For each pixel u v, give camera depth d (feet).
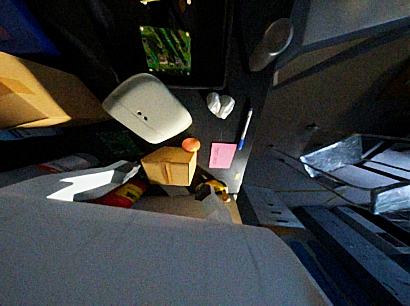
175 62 0.480
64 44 0.492
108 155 0.956
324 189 6.347
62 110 0.473
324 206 8.041
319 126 3.562
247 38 0.486
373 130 3.690
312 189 6.330
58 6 0.422
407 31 0.786
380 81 2.729
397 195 1.560
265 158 4.542
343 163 2.932
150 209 1.257
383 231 6.233
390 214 7.239
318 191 6.497
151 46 0.465
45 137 0.823
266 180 5.644
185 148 0.734
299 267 0.166
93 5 0.406
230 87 0.615
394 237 5.926
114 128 0.779
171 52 0.479
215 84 0.597
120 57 0.518
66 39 0.482
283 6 0.429
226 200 1.122
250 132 0.815
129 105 0.330
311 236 6.802
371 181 5.831
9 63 0.372
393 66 2.530
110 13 0.430
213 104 0.617
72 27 0.458
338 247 5.563
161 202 1.360
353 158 2.805
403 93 2.556
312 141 3.973
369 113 3.286
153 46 0.466
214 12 0.431
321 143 3.739
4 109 0.404
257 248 0.168
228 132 0.813
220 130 0.801
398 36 0.832
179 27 0.457
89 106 0.586
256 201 4.738
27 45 0.487
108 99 0.323
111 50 0.485
